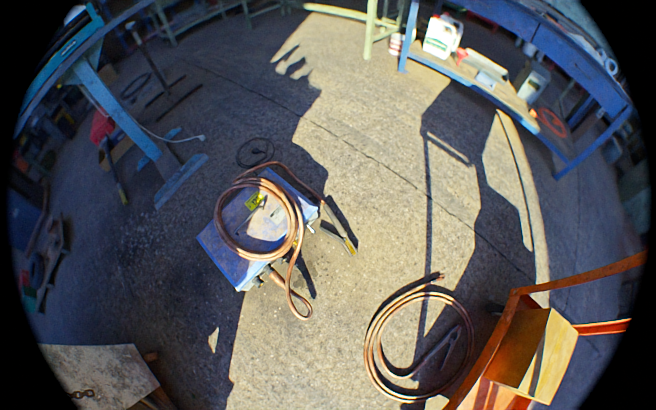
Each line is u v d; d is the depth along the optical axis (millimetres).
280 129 1165
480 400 455
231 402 593
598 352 422
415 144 1102
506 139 1139
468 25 2262
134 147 1207
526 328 472
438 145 1100
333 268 844
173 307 762
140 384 418
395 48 1462
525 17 517
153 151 1002
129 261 846
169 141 1134
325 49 1588
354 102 1251
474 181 999
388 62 1483
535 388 300
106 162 1086
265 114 1228
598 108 646
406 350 691
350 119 1184
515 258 811
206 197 995
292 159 1072
